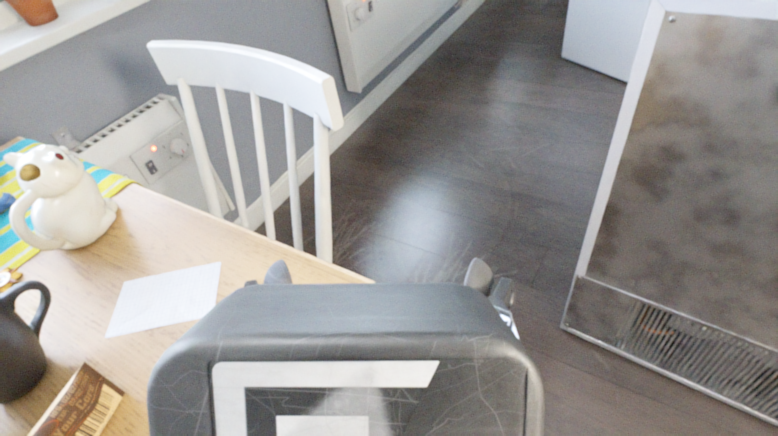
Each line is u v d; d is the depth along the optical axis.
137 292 0.485
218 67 0.708
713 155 0.650
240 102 1.415
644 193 0.757
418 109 2.052
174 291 0.477
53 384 0.417
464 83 2.159
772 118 0.577
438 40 2.465
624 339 1.031
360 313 0.062
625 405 1.012
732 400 0.950
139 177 1.093
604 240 0.877
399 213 1.575
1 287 0.517
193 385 0.055
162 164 1.130
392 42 1.907
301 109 0.639
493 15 2.688
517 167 1.656
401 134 1.926
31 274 0.533
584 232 1.388
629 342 1.079
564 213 1.457
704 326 0.865
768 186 0.633
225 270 0.489
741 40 0.544
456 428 0.057
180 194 1.208
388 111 2.079
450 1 2.278
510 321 0.210
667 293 0.869
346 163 1.836
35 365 0.405
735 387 0.921
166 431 0.056
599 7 1.882
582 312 1.058
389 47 1.898
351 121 1.960
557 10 2.600
